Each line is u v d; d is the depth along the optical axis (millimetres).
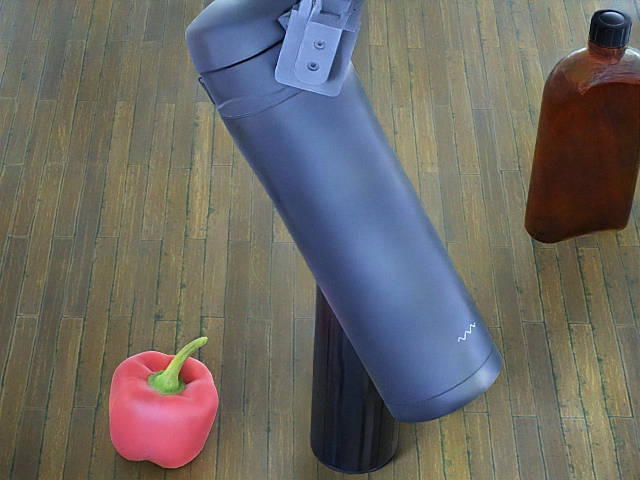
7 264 1367
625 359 1306
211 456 1214
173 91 1561
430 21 1667
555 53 1631
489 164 1491
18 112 1528
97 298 1339
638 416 1259
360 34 1645
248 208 1433
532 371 1292
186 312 1330
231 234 1406
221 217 1422
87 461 1206
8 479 1190
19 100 1542
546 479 1208
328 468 1209
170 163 1477
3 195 1435
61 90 1556
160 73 1583
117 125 1517
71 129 1510
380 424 1172
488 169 1486
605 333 1328
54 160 1475
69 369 1277
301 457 1216
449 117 1544
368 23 1661
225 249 1391
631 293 1365
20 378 1268
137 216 1420
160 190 1447
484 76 1597
